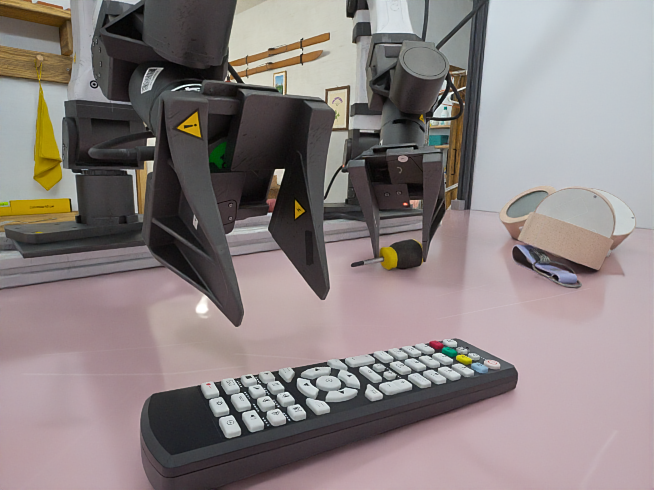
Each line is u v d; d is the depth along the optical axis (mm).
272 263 523
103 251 450
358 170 469
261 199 314
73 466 174
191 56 281
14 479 166
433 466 179
